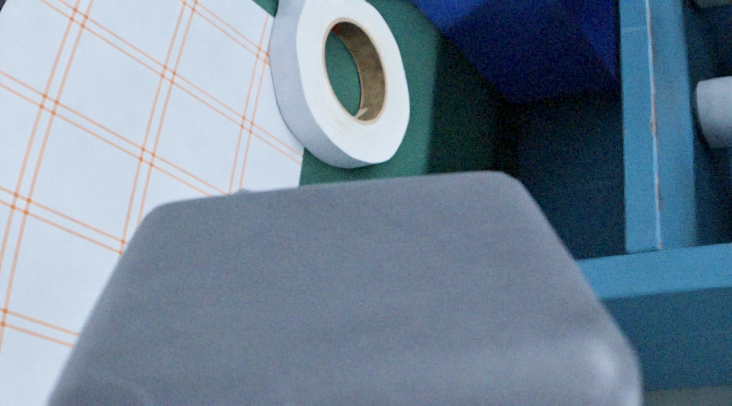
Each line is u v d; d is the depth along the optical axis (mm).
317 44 347
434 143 477
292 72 336
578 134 574
